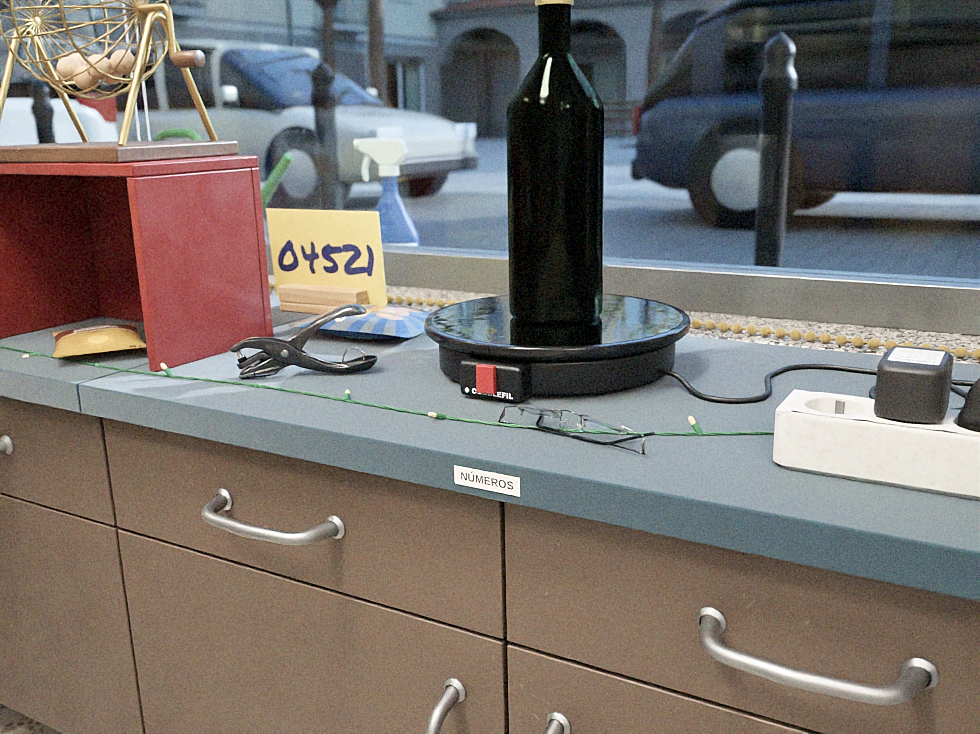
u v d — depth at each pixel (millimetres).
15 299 1090
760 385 828
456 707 765
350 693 826
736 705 634
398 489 741
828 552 555
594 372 792
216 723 937
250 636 877
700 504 590
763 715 625
